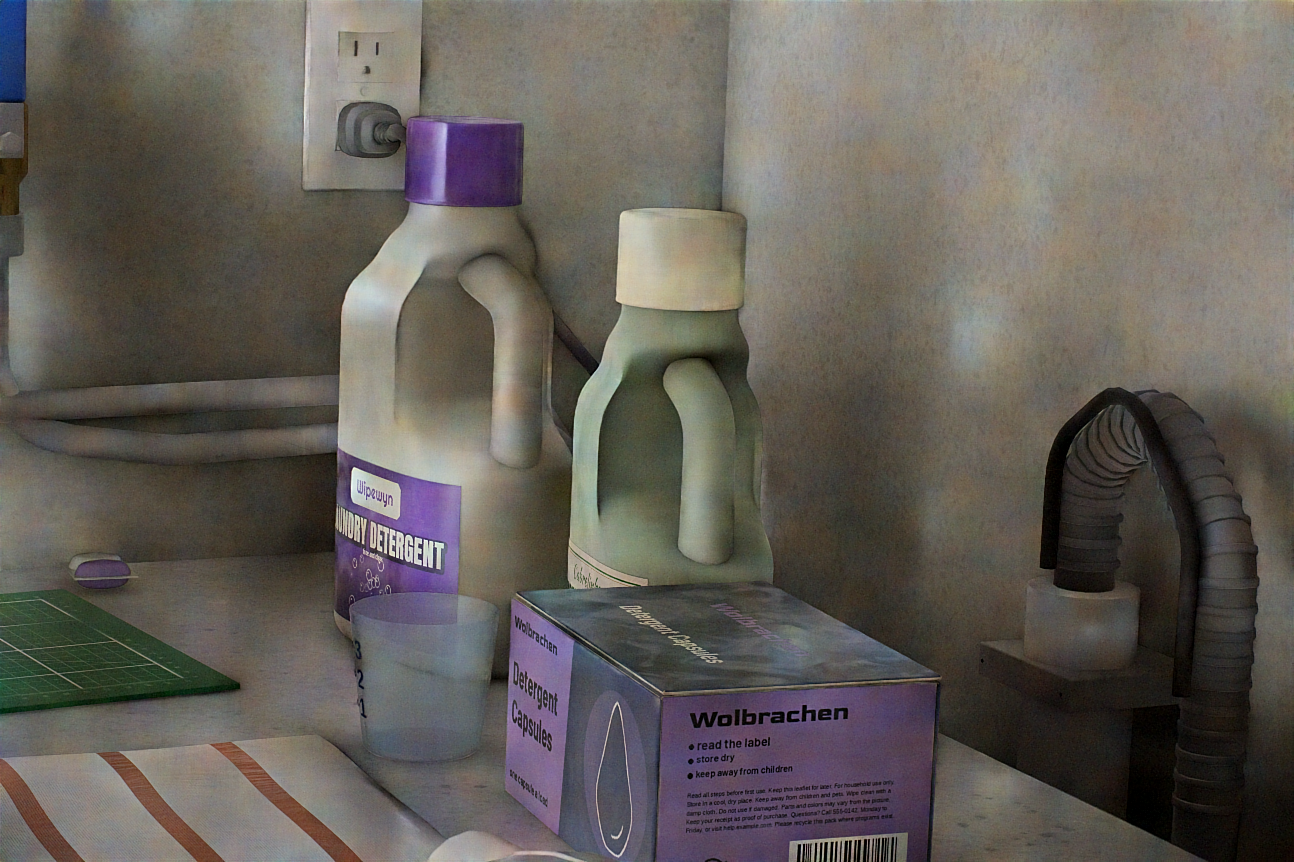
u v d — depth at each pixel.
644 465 1.383
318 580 1.682
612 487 1.381
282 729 1.373
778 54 1.803
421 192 1.480
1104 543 1.439
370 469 1.504
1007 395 1.594
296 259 1.761
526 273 1.509
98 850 1.179
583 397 1.404
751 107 1.836
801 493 1.797
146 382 1.734
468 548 1.457
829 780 1.152
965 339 1.629
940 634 1.662
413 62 1.768
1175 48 1.452
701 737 1.130
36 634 1.516
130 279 1.721
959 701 1.647
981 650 1.483
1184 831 1.348
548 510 1.469
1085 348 1.528
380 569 1.501
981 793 1.316
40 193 1.690
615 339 1.375
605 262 1.847
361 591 1.520
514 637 1.274
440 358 1.488
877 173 1.705
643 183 1.850
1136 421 1.363
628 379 1.375
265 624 1.573
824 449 1.771
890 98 1.690
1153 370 1.477
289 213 1.755
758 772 1.141
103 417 1.727
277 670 1.479
